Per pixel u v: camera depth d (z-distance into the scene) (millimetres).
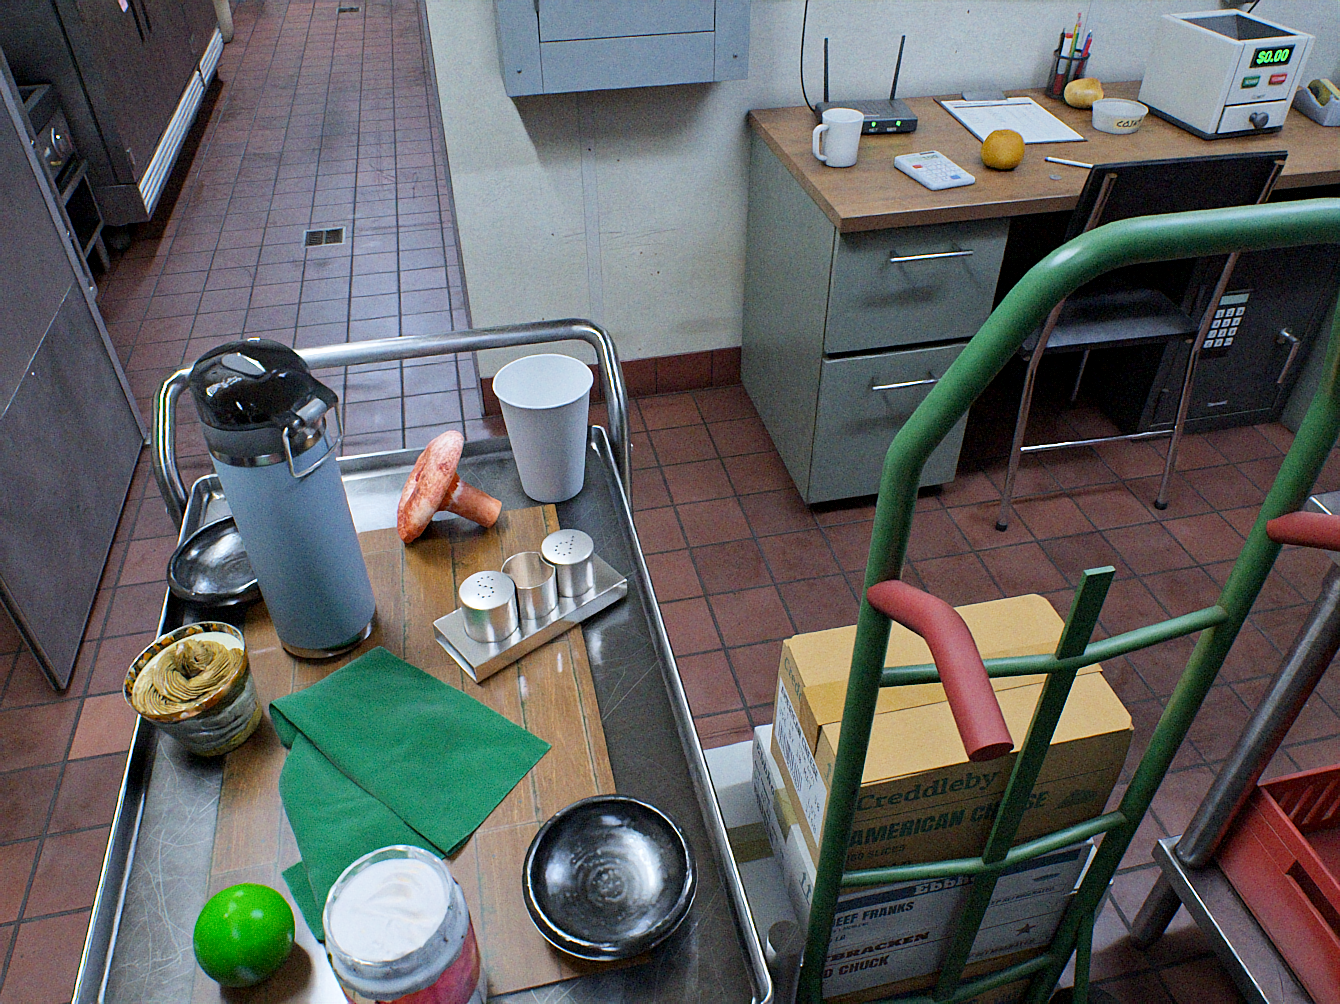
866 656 754
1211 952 1526
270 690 776
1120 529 2294
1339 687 1930
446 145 2202
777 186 2185
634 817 659
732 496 2391
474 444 1001
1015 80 2405
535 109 2197
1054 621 1080
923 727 972
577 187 2328
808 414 2202
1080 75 2358
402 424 2628
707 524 2312
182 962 613
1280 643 2019
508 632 789
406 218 3646
